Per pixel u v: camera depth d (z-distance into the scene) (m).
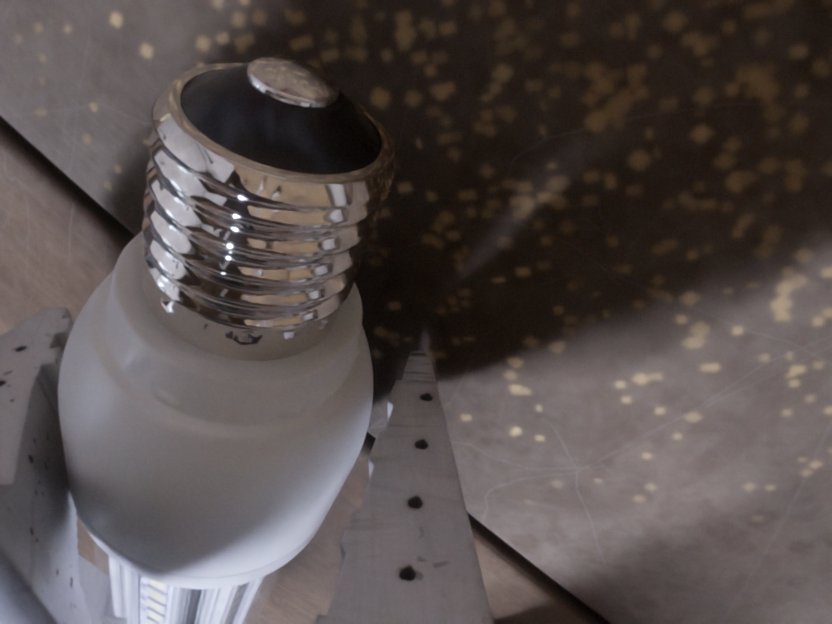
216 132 0.052
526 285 0.092
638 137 0.075
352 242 0.061
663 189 0.078
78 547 0.212
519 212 0.086
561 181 0.081
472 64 0.076
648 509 0.112
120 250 0.114
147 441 0.066
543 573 0.139
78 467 0.074
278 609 0.186
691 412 0.096
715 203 0.076
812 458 0.094
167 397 0.065
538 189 0.083
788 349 0.085
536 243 0.088
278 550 0.087
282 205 0.053
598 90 0.073
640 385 0.096
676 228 0.080
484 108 0.079
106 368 0.067
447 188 0.087
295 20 0.078
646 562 0.121
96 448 0.069
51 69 0.095
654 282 0.085
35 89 0.098
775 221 0.075
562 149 0.079
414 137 0.084
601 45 0.070
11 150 0.108
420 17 0.074
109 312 0.069
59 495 0.085
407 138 0.084
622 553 0.122
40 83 0.097
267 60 0.056
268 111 0.053
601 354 0.095
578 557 0.126
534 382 0.102
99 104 0.096
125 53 0.089
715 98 0.069
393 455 0.078
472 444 0.116
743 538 0.109
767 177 0.072
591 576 0.129
